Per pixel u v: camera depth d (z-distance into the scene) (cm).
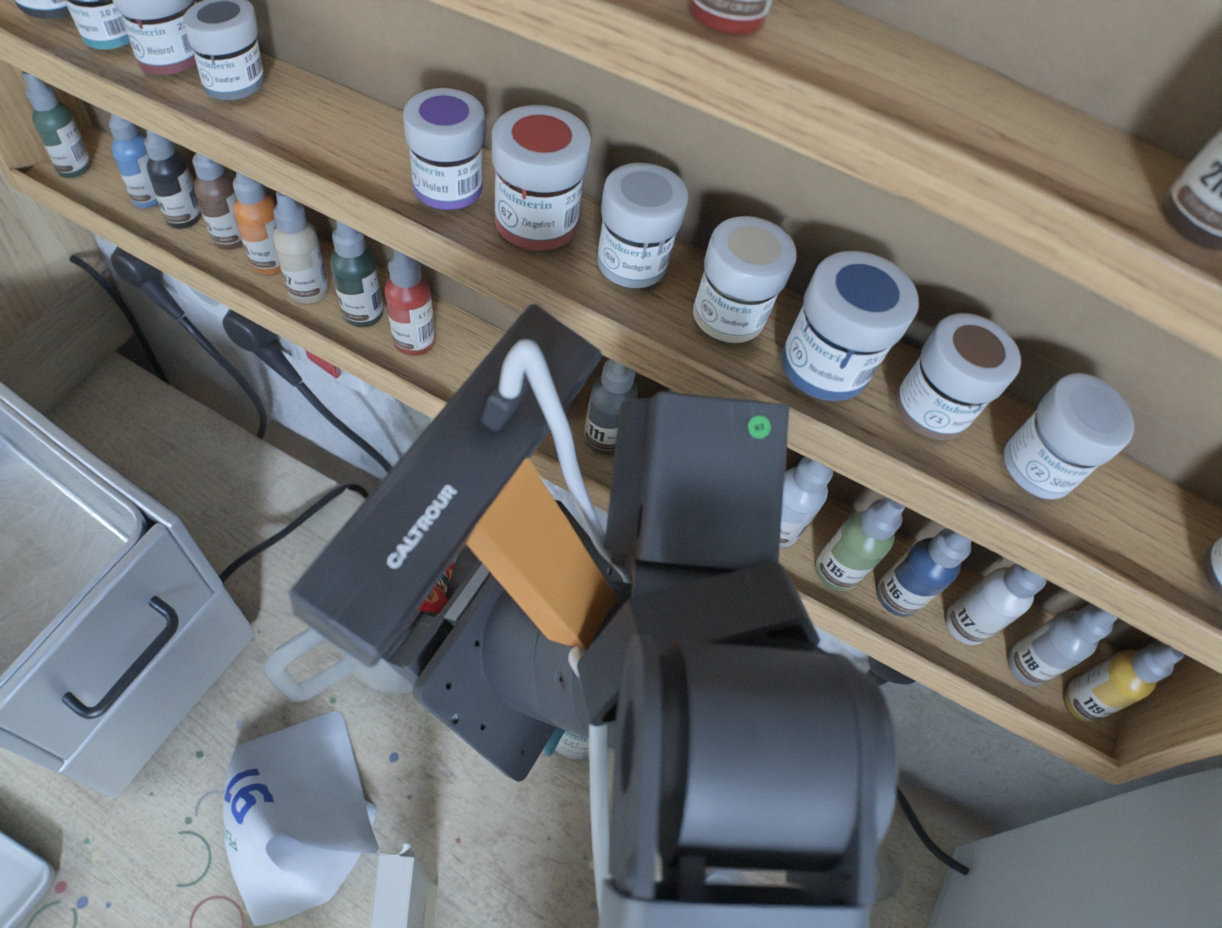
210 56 37.6
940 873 64.6
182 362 85.4
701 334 35.5
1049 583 43.1
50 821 59.4
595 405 43.5
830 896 19.6
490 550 25.9
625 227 32.9
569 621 28.4
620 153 36.6
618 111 35.1
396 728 66.6
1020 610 39.1
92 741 53.2
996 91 25.3
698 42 23.2
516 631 32.1
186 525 74.0
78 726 50.9
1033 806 64.1
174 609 55.1
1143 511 33.0
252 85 39.8
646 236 33.0
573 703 29.8
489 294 36.7
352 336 49.5
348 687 68.0
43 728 47.5
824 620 43.0
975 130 23.9
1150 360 30.7
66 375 78.3
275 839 55.6
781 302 37.0
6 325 68.7
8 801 59.8
